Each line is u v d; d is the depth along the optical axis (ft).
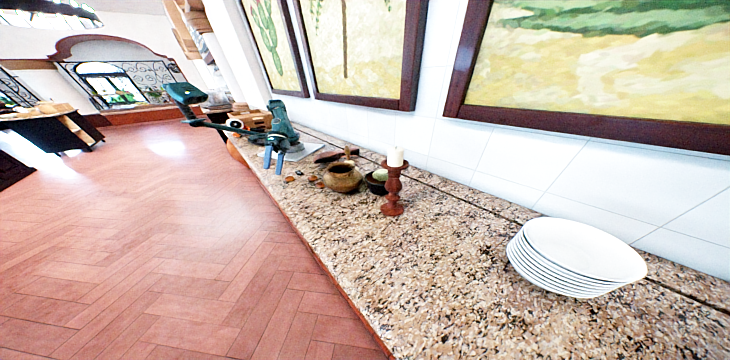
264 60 5.525
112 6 16.485
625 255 1.057
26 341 3.334
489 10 1.446
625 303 1.183
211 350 3.098
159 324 3.469
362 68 2.756
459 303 1.228
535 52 1.386
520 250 1.240
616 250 1.098
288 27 3.657
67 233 5.765
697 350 0.980
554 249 1.233
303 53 3.889
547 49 1.336
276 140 2.097
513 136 1.804
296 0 3.058
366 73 2.744
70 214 6.626
